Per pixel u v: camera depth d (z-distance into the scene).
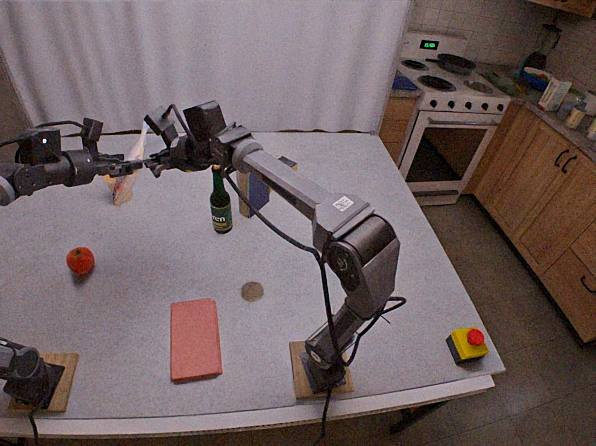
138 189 1.079
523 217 1.984
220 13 1.056
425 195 2.236
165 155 0.632
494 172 2.205
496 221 2.224
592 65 1.894
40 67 1.066
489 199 2.276
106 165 0.646
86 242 0.900
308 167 1.250
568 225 1.675
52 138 0.540
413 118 1.835
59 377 0.619
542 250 1.861
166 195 1.070
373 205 1.127
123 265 0.858
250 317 0.789
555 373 1.557
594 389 1.493
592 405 1.431
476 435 1.334
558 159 1.662
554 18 2.098
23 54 1.023
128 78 1.181
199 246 0.931
